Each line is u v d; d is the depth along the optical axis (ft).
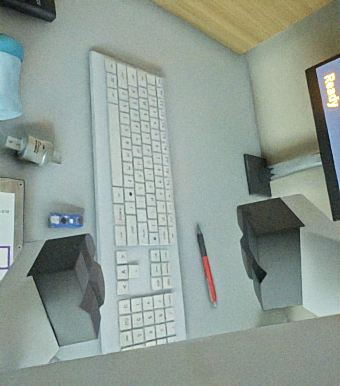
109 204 1.570
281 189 2.643
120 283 1.506
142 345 1.513
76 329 0.238
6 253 1.171
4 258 1.163
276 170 2.456
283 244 0.221
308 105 2.542
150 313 1.574
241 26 2.469
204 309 1.915
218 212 2.185
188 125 2.154
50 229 1.389
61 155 1.429
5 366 0.204
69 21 1.671
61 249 0.245
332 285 0.209
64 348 1.330
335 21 2.448
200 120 2.253
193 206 2.029
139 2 2.067
